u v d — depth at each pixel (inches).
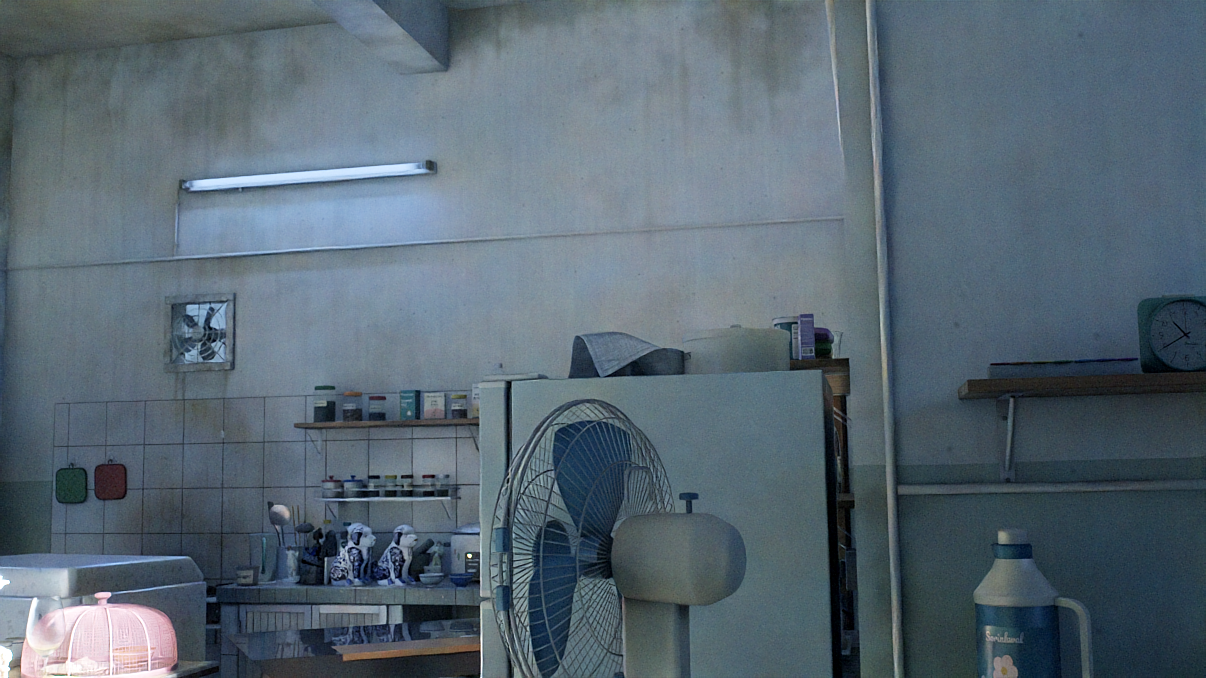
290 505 205.77
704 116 197.70
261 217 213.14
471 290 203.18
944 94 77.70
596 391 81.38
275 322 210.37
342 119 211.77
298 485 205.84
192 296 213.46
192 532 209.20
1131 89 75.22
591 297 198.55
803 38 195.53
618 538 62.05
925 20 78.48
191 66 219.54
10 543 217.17
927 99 77.91
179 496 210.47
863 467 76.31
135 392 214.87
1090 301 74.42
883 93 78.56
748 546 78.11
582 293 198.95
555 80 203.96
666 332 195.22
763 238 193.45
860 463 76.38
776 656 76.98
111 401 215.73
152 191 218.50
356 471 203.84
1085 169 75.32
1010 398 69.98
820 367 100.63
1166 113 74.61
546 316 199.86
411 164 204.84
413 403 197.55
